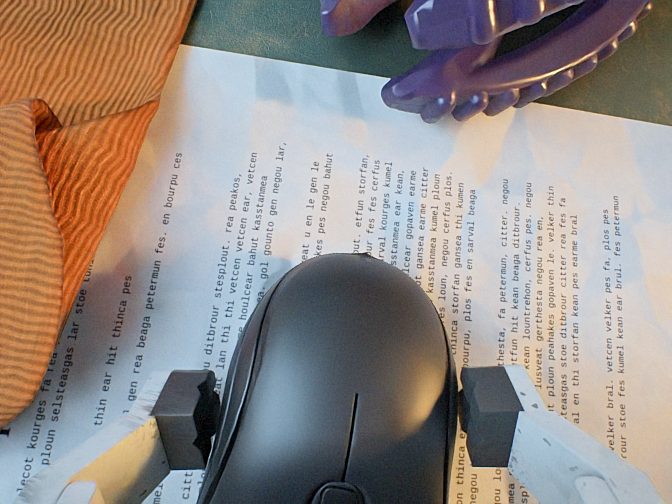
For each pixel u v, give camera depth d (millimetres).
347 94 156
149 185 141
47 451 123
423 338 109
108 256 135
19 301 108
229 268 139
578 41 149
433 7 108
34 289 108
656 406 146
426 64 140
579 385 144
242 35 157
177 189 142
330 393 97
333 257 125
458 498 133
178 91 149
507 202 155
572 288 151
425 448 99
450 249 149
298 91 154
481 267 149
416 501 98
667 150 167
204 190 143
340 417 96
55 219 110
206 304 136
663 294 154
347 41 161
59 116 139
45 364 108
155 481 104
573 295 150
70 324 130
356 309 108
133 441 96
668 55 177
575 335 147
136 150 135
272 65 155
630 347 149
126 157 132
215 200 143
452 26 111
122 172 131
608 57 173
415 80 137
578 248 154
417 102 141
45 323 108
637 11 156
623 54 174
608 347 148
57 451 123
